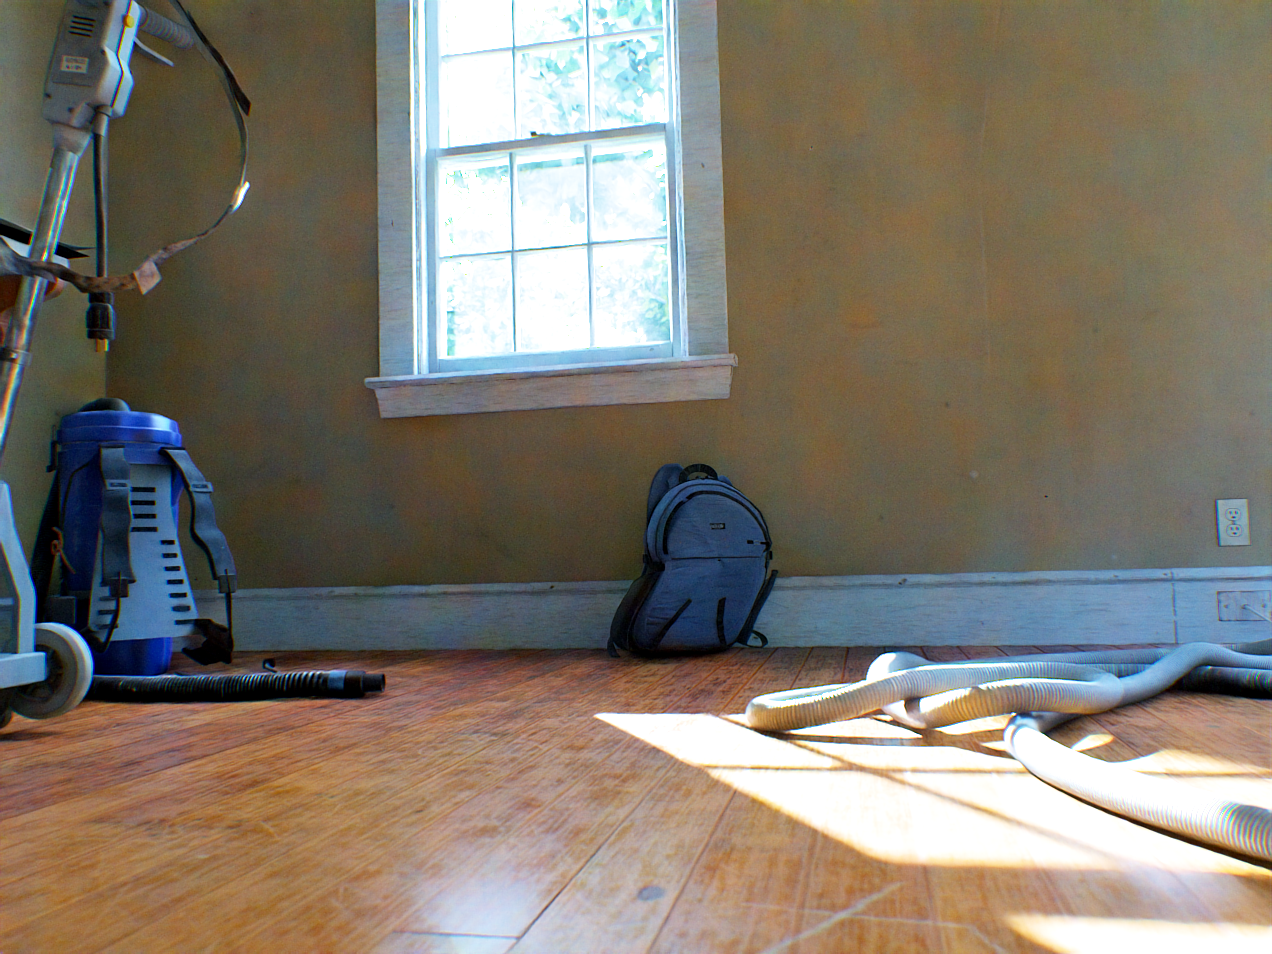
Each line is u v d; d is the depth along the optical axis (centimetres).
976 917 72.3
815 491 282.9
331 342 316.5
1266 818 81.8
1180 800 89.5
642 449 293.9
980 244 277.8
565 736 150.0
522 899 78.7
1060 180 274.5
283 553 315.4
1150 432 266.0
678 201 296.7
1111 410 268.3
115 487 226.6
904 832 94.4
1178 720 149.4
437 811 107.2
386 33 316.8
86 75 156.1
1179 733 139.3
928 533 276.0
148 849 95.6
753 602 262.7
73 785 125.0
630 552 292.7
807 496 283.3
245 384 321.8
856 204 285.4
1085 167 273.4
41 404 305.9
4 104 297.1
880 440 280.1
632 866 86.3
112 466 230.4
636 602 259.0
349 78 320.8
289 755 140.9
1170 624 260.2
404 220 311.7
